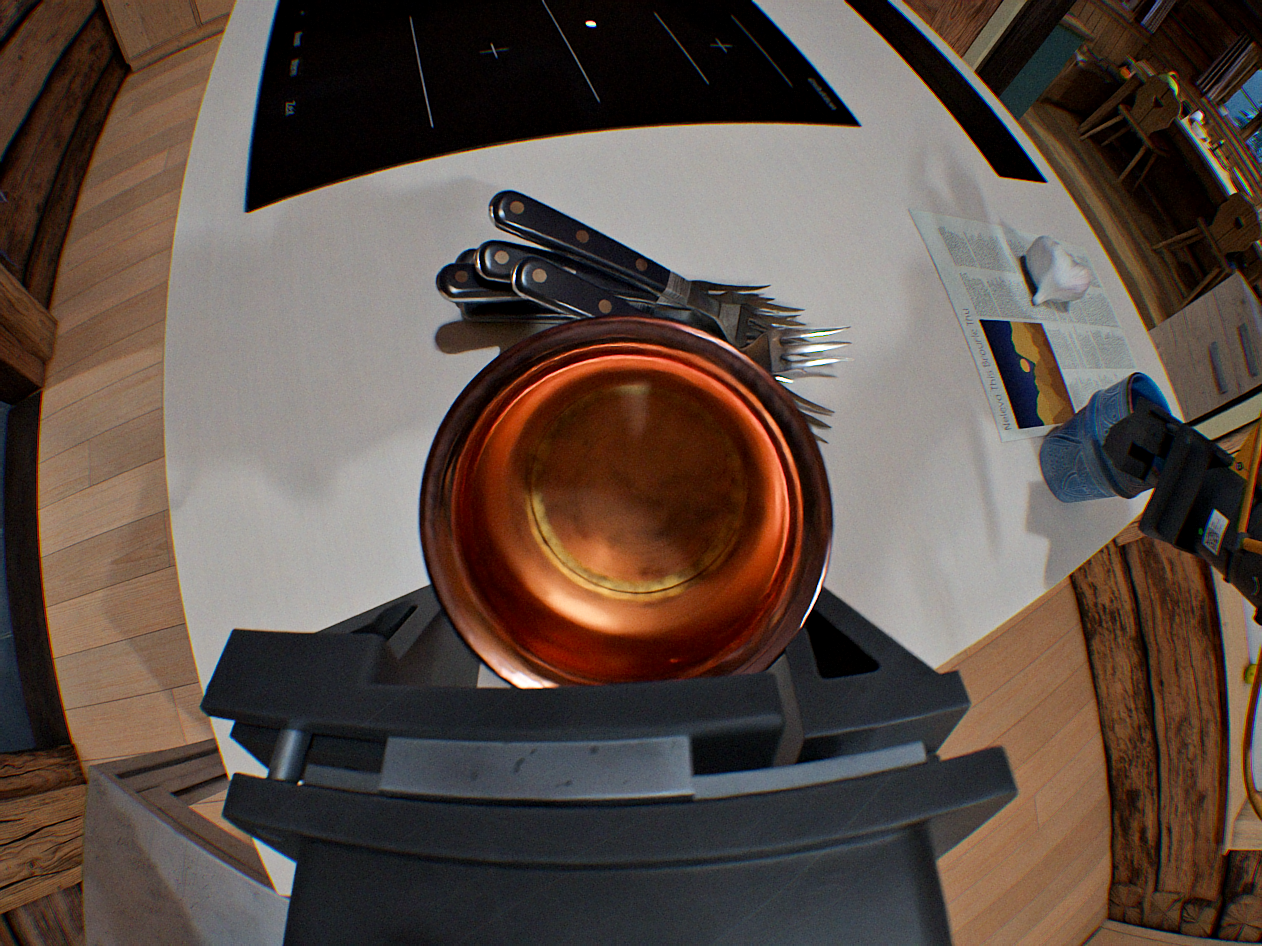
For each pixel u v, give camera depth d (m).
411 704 0.071
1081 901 1.133
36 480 0.981
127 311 1.163
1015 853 1.163
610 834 0.056
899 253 0.402
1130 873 1.079
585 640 0.122
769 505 0.115
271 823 0.056
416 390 0.306
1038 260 0.405
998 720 1.269
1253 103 1.442
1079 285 0.388
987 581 0.336
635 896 0.053
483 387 0.102
